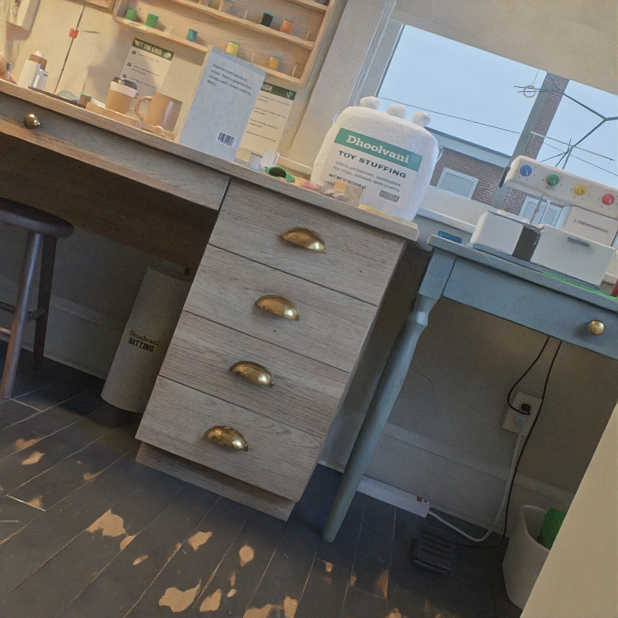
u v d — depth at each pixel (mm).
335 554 1856
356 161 2121
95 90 2484
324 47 2390
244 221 1845
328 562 1801
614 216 1976
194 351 1884
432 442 2436
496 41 2326
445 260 1815
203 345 1880
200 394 1890
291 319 1850
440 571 1939
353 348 1838
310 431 1865
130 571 1470
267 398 1871
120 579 1432
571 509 231
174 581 1489
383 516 2210
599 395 2373
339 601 1639
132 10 2403
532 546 1915
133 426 2209
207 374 1884
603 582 186
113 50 2468
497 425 2416
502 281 1805
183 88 2451
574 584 204
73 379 2421
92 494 1719
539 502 2403
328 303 1836
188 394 1894
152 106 2324
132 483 1845
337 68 2372
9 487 1619
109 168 1874
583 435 2388
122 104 2103
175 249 2424
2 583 1297
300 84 2353
